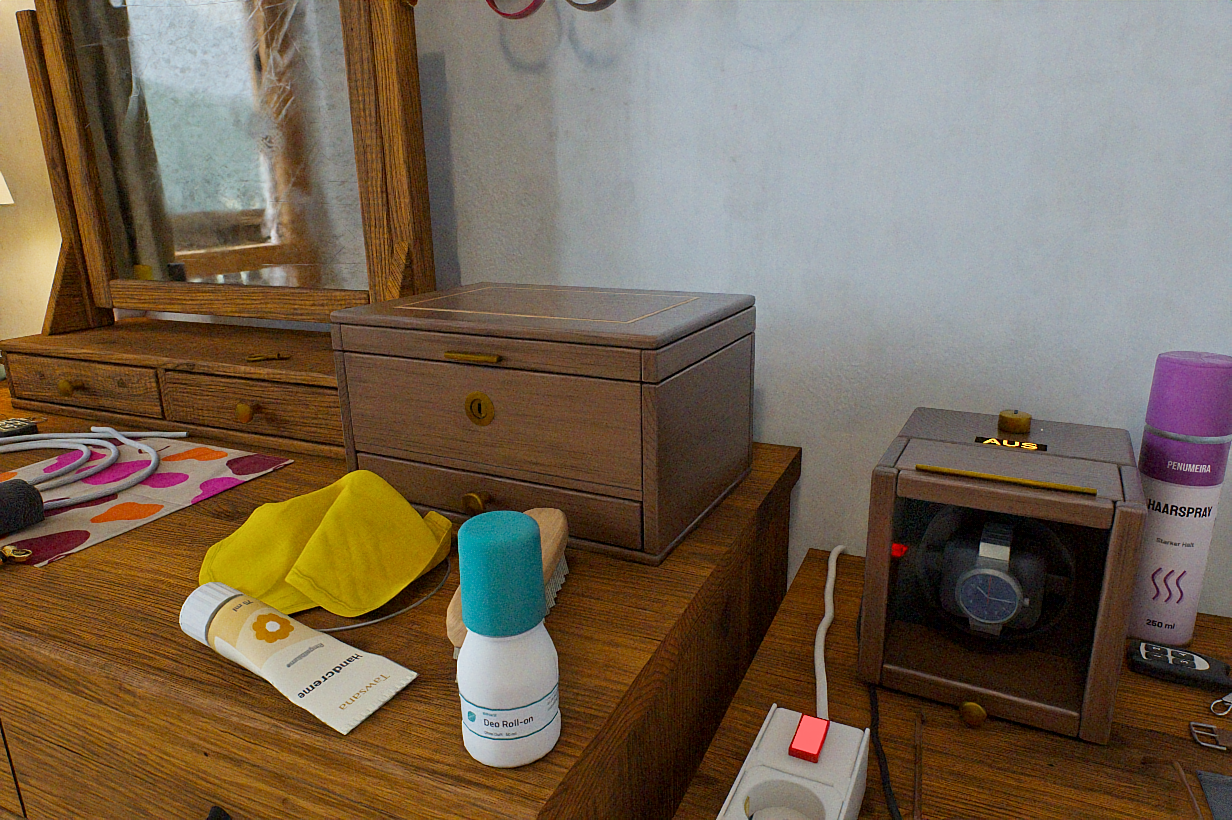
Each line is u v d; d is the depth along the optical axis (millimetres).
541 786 335
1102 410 654
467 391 556
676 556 535
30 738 505
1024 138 628
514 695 333
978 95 633
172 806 455
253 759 389
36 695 487
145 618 472
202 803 441
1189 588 579
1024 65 615
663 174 756
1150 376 634
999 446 552
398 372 581
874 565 528
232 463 729
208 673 417
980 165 645
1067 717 493
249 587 499
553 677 347
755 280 745
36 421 870
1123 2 581
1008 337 669
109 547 567
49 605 489
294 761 375
